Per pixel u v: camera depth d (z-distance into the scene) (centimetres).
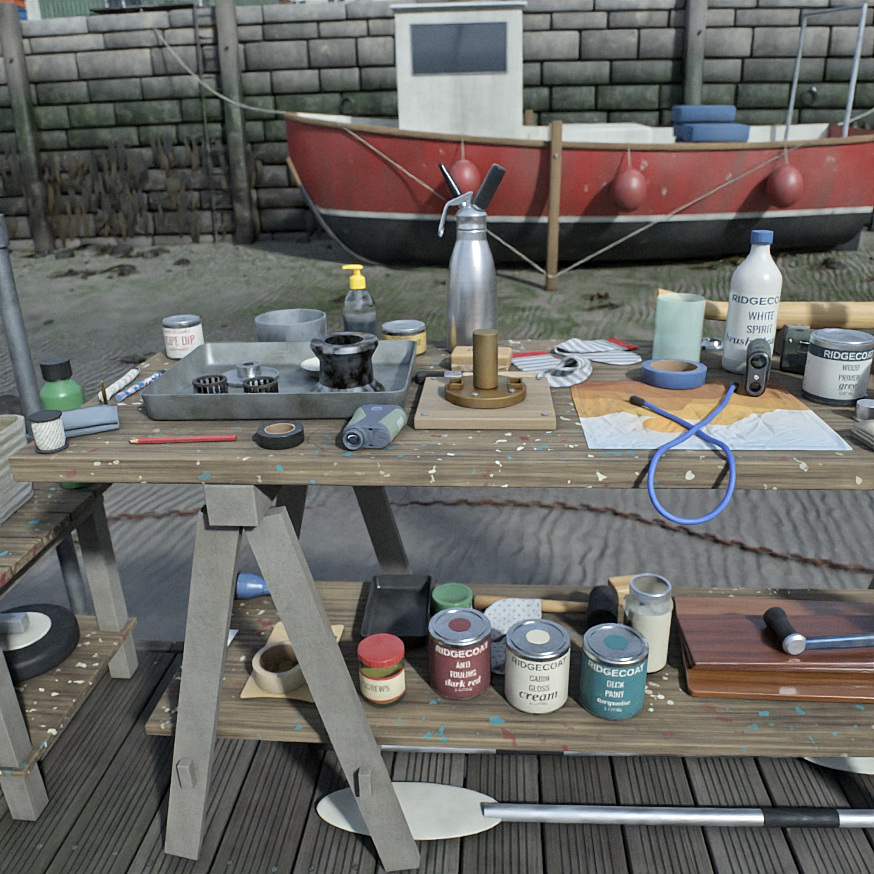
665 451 98.7
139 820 142.3
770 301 123.2
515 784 148.8
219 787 149.6
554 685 127.0
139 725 166.2
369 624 153.3
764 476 95.3
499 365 132.0
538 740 123.4
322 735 126.1
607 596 151.1
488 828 137.6
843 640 133.6
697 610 153.4
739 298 124.7
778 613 140.2
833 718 125.6
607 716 126.7
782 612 140.4
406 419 112.2
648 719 127.1
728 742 121.6
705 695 131.3
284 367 137.8
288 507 166.4
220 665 116.2
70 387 152.8
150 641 194.6
